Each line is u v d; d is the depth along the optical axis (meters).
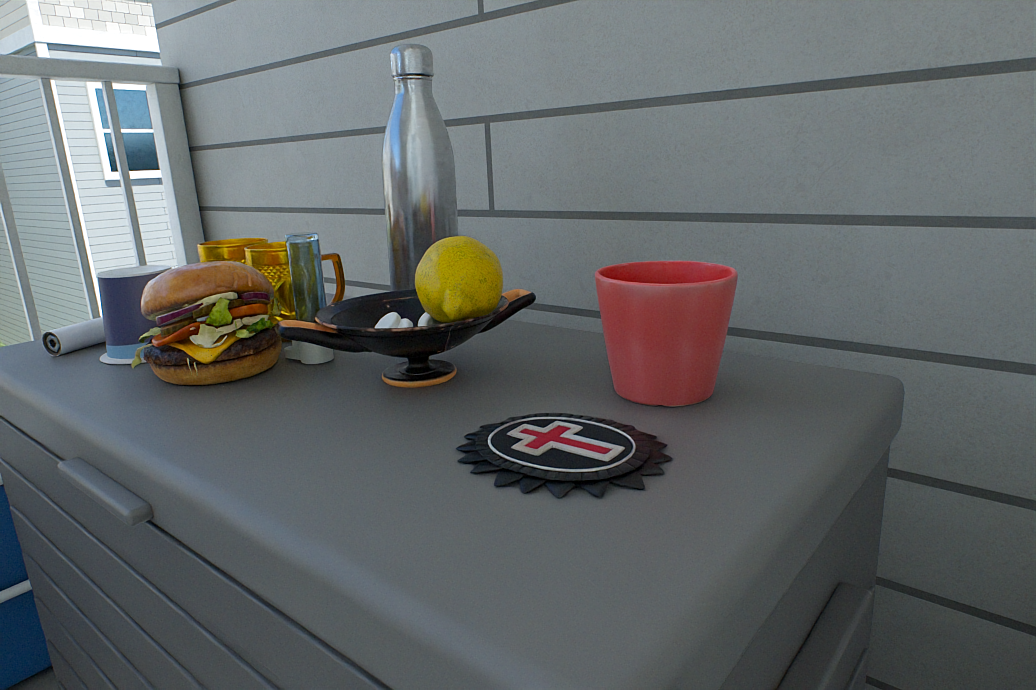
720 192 0.753
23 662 0.994
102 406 0.562
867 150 0.651
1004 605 0.665
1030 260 0.590
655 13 0.753
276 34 1.206
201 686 0.498
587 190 0.864
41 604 0.810
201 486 0.412
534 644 0.262
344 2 1.073
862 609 0.449
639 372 0.496
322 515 0.368
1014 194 0.586
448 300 0.540
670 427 0.465
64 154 1.326
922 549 0.703
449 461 0.428
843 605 0.452
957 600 0.692
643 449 0.415
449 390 0.562
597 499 0.371
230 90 1.343
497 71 0.912
